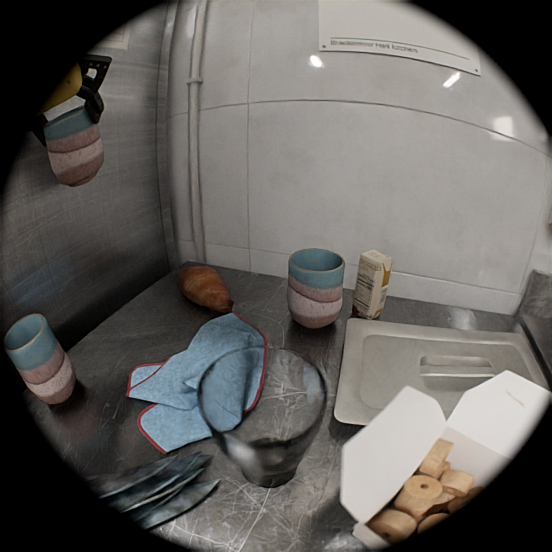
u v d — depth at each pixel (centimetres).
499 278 40.2
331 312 35.6
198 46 37.1
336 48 32.8
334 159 42.9
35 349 16.7
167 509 12.9
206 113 45.6
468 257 41.4
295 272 33.9
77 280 34.2
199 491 15.4
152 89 39.2
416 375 27.0
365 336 34.0
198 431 21.2
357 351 30.8
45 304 27.7
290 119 41.9
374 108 36.6
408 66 30.7
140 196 45.9
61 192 28.0
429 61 28.6
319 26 31.3
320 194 46.4
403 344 32.2
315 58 35.1
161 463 16.2
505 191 33.6
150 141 44.2
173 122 48.5
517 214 34.1
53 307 29.3
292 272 34.5
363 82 34.9
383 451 11.6
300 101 39.9
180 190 55.4
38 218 24.7
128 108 35.6
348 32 30.5
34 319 20.5
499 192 34.2
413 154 37.9
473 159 34.0
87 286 36.5
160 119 44.7
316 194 46.7
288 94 39.8
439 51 26.7
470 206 37.6
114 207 40.0
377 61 32.2
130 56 29.9
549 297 34.5
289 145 44.2
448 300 46.2
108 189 37.6
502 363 26.1
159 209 52.2
